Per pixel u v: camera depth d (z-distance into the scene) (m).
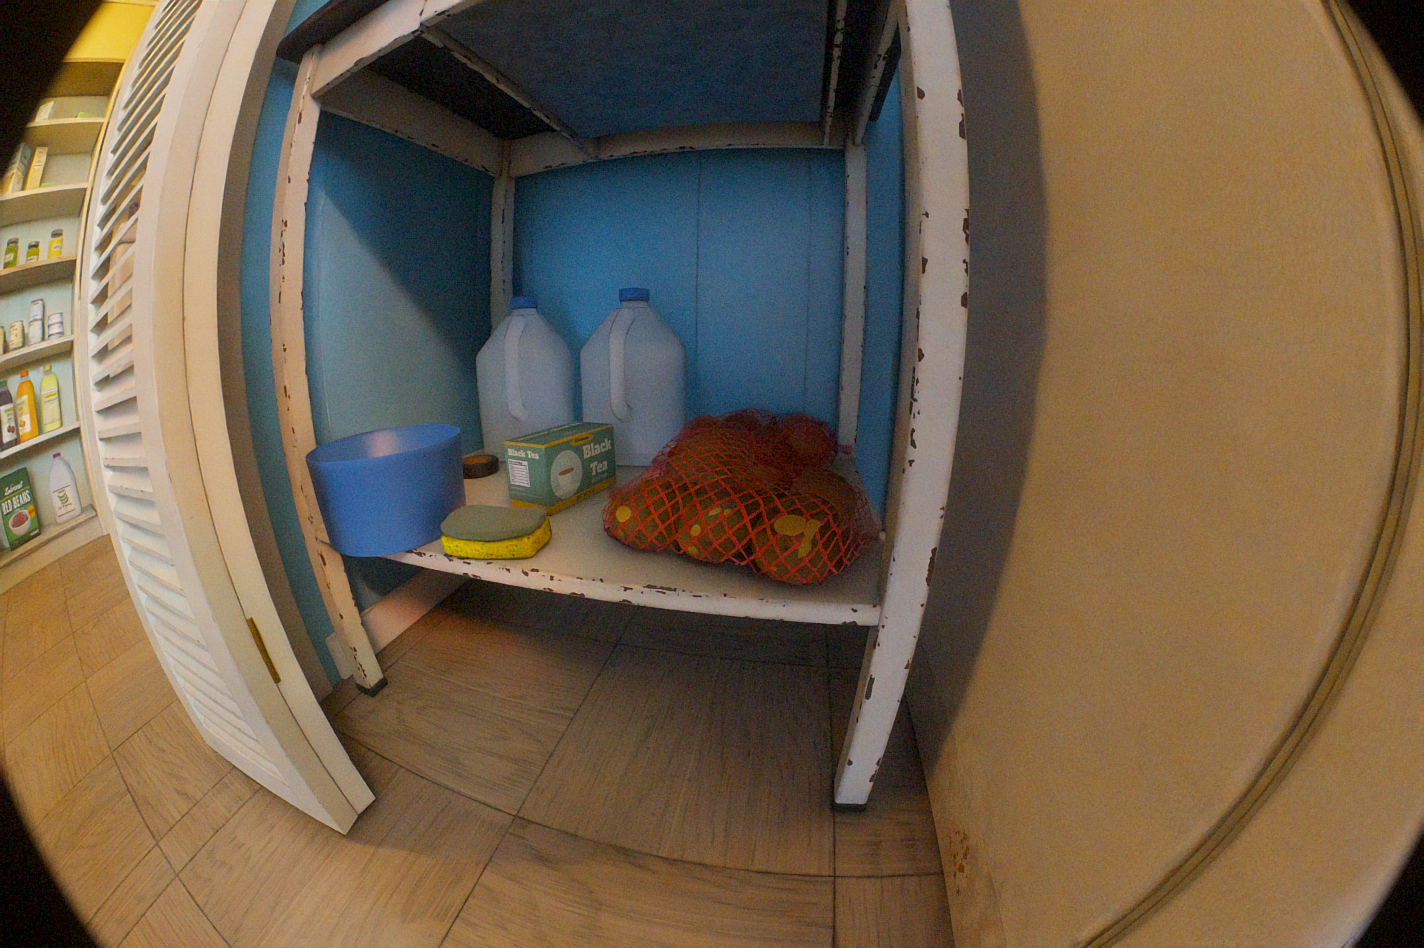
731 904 0.276
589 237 0.738
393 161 0.468
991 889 0.196
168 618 0.197
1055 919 0.125
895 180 0.633
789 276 0.711
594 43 0.319
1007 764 0.235
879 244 0.671
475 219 0.691
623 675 0.563
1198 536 0.116
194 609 0.178
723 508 0.337
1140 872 0.090
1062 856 0.146
